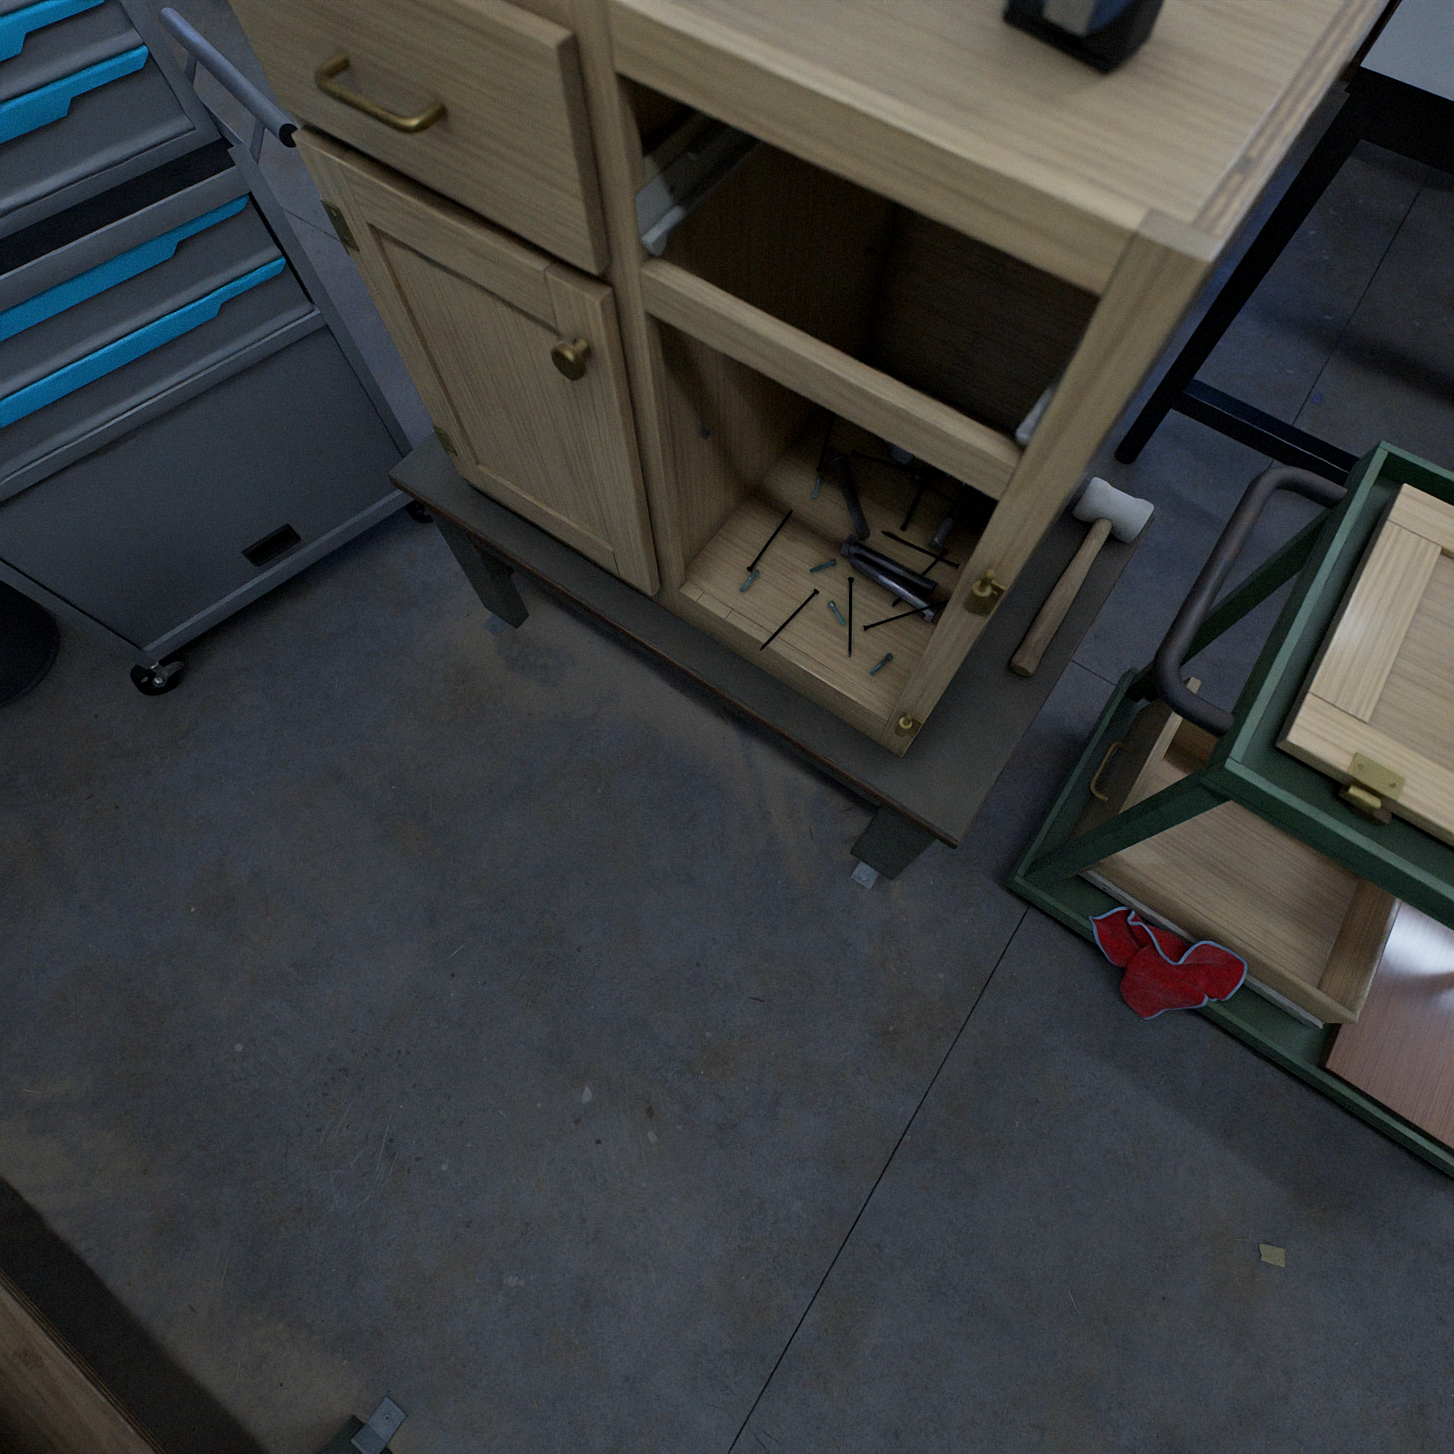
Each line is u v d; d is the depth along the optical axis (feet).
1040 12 1.370
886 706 3.199
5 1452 3.051
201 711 4.919
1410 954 3.900
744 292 2.539
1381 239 6.622
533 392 2.671
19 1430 3.076
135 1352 3.700
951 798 3.320
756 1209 3.936
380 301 2.761
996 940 4.436
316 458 4.524
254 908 4.470
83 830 4.630
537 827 4.659
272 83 2.149
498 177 1.906
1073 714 4.960
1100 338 1.394
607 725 4.906
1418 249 6.581
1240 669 5.090
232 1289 3.796
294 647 5.091
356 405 4.454
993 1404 3.650
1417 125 3.447
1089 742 4.275
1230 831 4.129
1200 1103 4.132
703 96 1.485
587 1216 3.919
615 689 4.999
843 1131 4.069
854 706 3.254
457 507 3.855
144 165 3.215
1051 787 4.778
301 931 4.424
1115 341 1.382
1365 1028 3.769
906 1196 3.962
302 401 4.218
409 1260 3.845
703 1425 3.614
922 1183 3.984
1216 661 5.110
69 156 3.062
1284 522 5.526
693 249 2.173
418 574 5.305
